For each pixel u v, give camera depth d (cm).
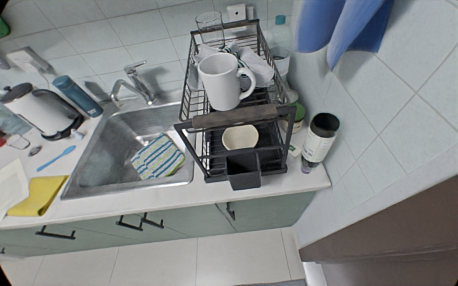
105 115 86.7
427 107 23.5
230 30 65.3
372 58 31.5
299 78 69.9
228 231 110.6
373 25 28.6
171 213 68.4
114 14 63.5
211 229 100.8
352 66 37.2
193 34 57.6
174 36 71.0
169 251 123.7
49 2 59.2
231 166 46.8
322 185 53.1
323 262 94.0
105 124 83.5
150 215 68.3
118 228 80.9
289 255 113.1
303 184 54.1
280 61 61.8
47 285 121.6
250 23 56.7
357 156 40.0
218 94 35.5
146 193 59.4
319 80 53.1
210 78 32.6
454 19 18.9
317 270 106.5
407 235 28.5
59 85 71.3
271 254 114.7
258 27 54.7
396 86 27.6
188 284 111.4
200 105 81.7
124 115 88.0
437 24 20.8
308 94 63.3
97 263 125.5
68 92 74.3
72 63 76.3
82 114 90.1
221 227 98.5
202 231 103.5
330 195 57.9
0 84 81.0
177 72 83.9
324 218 65.8
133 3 61.4
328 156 54.5
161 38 71.2
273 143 59.2
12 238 80.1
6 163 76.9
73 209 59.6
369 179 37.0
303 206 76.5
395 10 25.9
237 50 53.0
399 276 46.1
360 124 37.3
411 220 27.4
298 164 58.2
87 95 80.8
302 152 47.4
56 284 121.3
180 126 33.4
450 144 21.4
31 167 73.4
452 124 20.9
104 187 62.7
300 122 60.2
